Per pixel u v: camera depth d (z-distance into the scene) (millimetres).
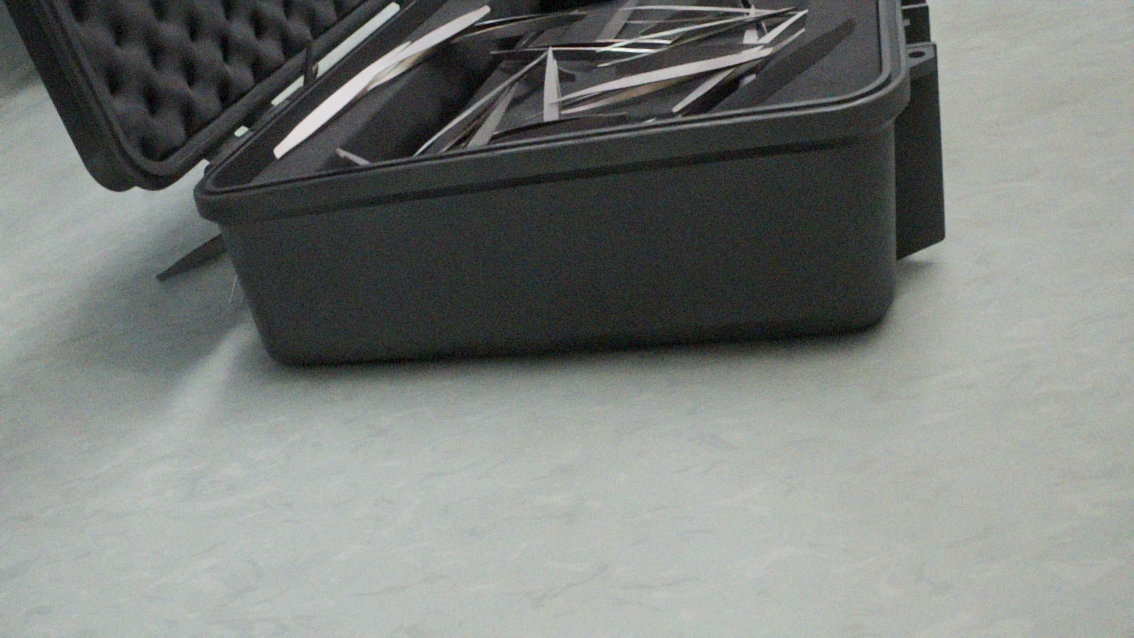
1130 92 525
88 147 475
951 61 626
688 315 416
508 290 437
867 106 350
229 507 425
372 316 467
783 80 428
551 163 393
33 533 447
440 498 393
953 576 291
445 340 461
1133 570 271
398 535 380
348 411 465
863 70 415
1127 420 322
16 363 627
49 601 399
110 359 589
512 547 358
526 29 685
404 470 414
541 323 440
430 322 458
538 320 440
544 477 387
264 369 523
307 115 565
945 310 405
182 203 810
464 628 330
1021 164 490
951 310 404
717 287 406
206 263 678
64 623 384
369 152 544
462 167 406
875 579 300
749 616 302
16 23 457
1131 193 439
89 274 731
